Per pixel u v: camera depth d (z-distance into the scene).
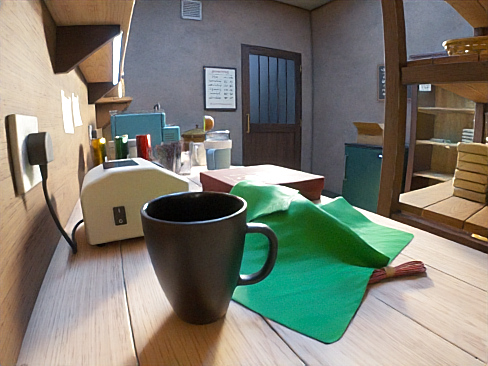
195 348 0.194
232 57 2.967
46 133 0.262
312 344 0.194
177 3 2.543
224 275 0.201
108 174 0.352
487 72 0.327
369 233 0.404
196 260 0.185
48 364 0.157
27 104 0.275
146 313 0.235
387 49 0.503
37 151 0.252
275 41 3.158
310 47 3.406
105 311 0.233
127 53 2.462
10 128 0.215
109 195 0.358
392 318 0.212
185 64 2.755
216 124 3.068
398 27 0.468
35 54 0.295
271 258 0.227
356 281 0.261
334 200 0.484
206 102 2.938
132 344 0.194
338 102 3.170
